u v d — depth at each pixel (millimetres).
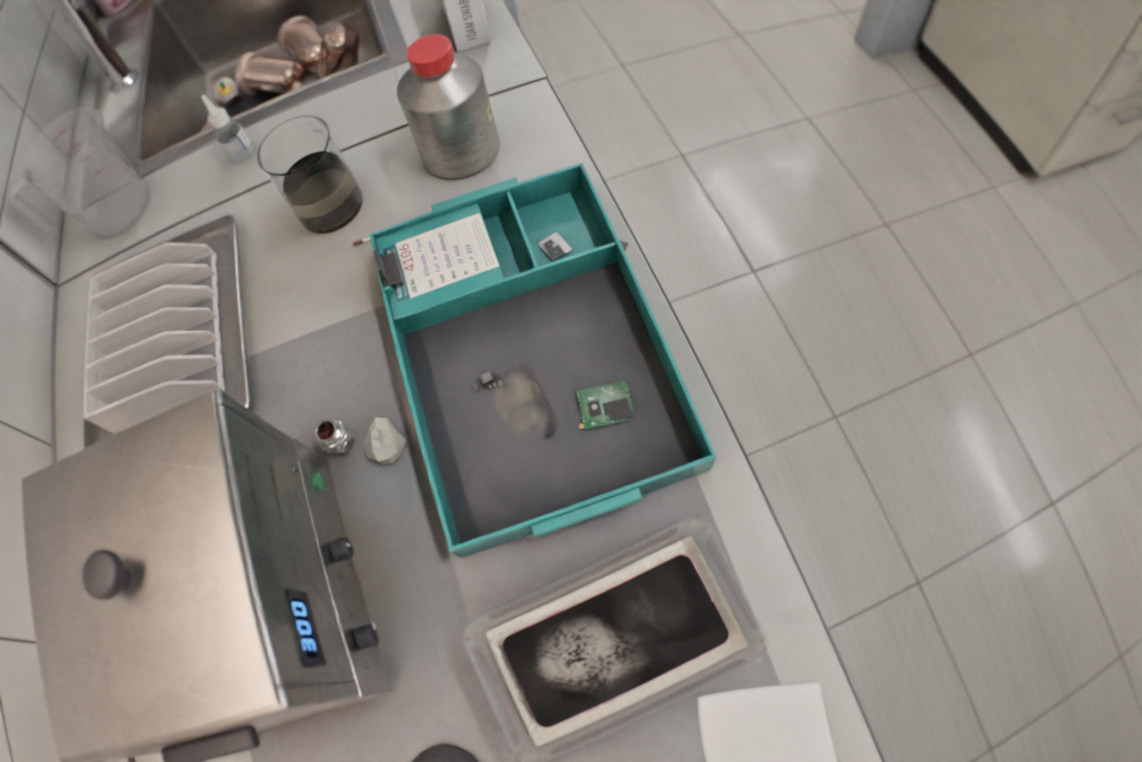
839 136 1679
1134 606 1155
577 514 453
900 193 1596
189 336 537
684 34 1871
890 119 1696
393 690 446
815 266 1528
